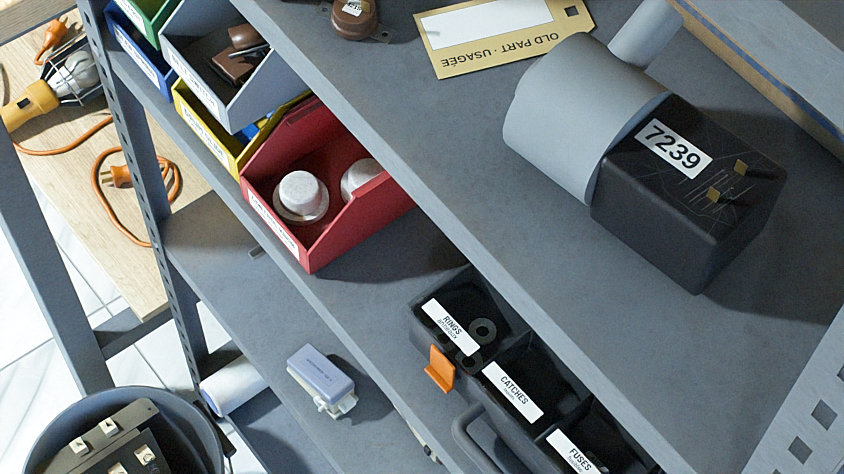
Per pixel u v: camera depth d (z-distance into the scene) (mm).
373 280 1143
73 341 1803
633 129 732
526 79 740
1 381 2053
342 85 826
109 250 1936
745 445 703
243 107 1107
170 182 2001
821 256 765
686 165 717
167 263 1615
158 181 1539
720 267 735
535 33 849
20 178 1491
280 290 1548
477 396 1051
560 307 745
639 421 718
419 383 1092
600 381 732
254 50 1144
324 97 849
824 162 800
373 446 1447
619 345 733
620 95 724
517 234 770
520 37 847
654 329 739
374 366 1100
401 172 808
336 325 1129
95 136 2043
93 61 2031
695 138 727
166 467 1808
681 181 712
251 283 1553
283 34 849
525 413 1014
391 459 1440
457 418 1045
